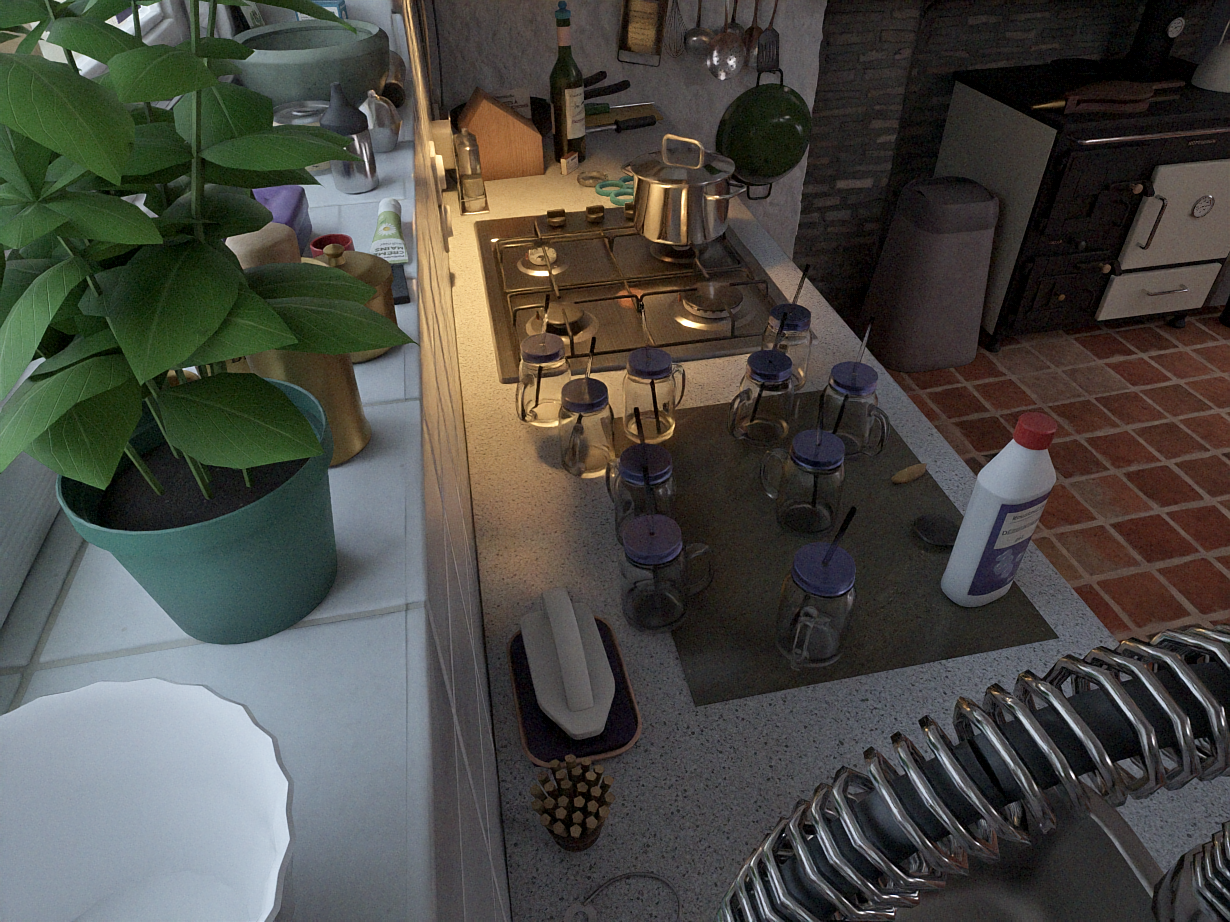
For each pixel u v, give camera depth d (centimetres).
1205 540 214.1
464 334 127.4
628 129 204.4
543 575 87.2
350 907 24.4
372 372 47.6
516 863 63.5
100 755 23.4
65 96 18.1
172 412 25.4
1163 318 304.5
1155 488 230.4
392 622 32.9
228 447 25.4
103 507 30.1
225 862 24.3
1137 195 256.9
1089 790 67.0
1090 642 79.0
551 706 69.3
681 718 73.3
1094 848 66.2
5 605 33.2
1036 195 252.0
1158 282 277.7
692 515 93.9
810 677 76.3
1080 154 240.9
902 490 96.6
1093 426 253.5
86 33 24.1
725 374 117.1
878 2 241.4
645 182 136.4
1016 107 252.9
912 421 107.5
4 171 19.3
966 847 15.1
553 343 103.3
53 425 23.0
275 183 27.1
